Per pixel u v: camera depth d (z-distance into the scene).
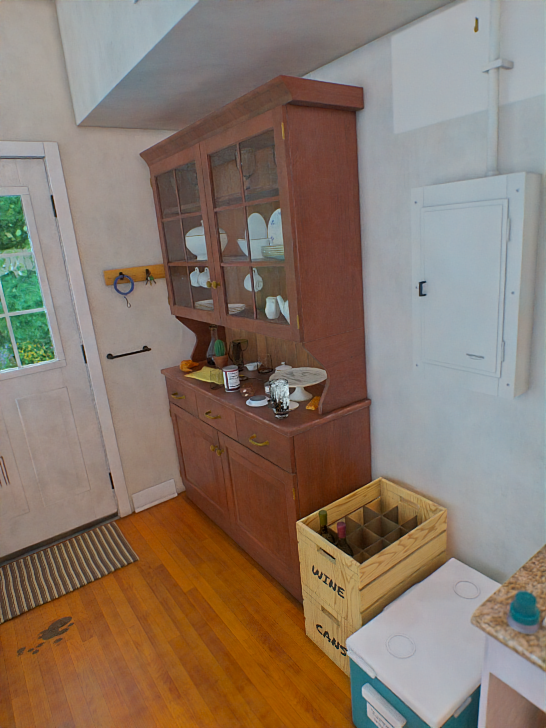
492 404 1.504
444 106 1.394
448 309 1.435
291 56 1.617
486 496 1.605
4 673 1.771
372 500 2.118
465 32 1.288
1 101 2.065
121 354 2.560
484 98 1.292
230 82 1.837
